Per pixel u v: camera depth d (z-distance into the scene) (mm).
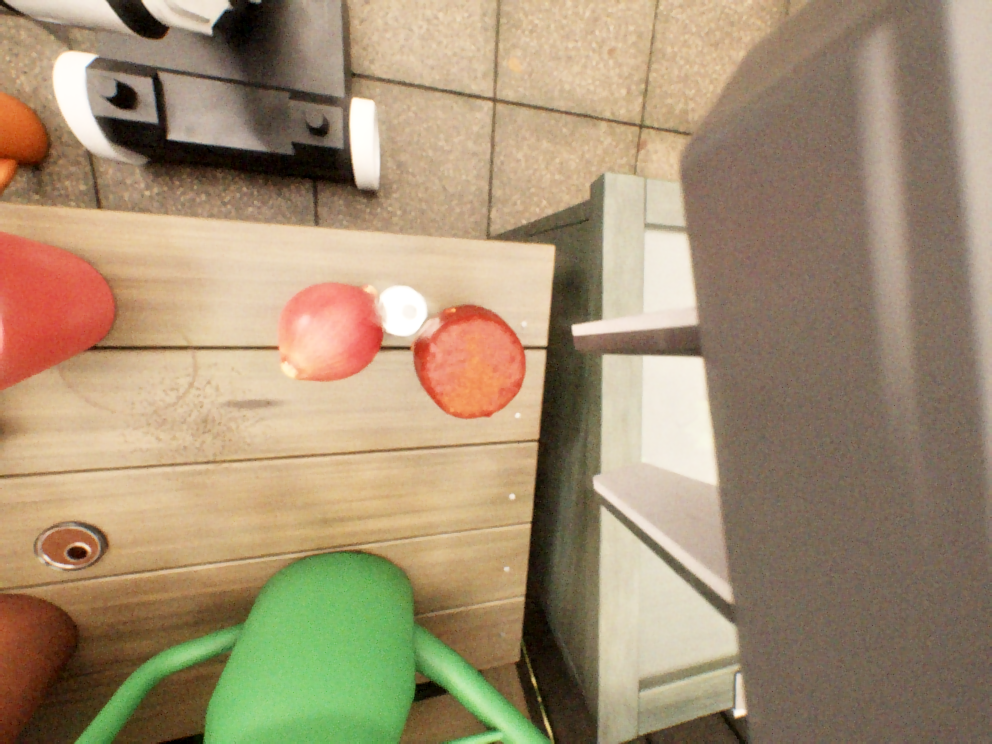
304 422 309
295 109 748
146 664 259
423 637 325
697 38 1125
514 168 1083
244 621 306
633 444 335
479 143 1043
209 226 261
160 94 707
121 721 231
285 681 238
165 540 304
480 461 360
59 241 242
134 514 294
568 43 1039
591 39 1051
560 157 1109
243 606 335
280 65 758
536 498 506
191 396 284
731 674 373
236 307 277
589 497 349
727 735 473
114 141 716
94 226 245
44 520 279
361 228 1020
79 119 688
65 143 830
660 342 67
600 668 333
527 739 274
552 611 452
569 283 401
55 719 317
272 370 294
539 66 1034
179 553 310
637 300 332
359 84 940
